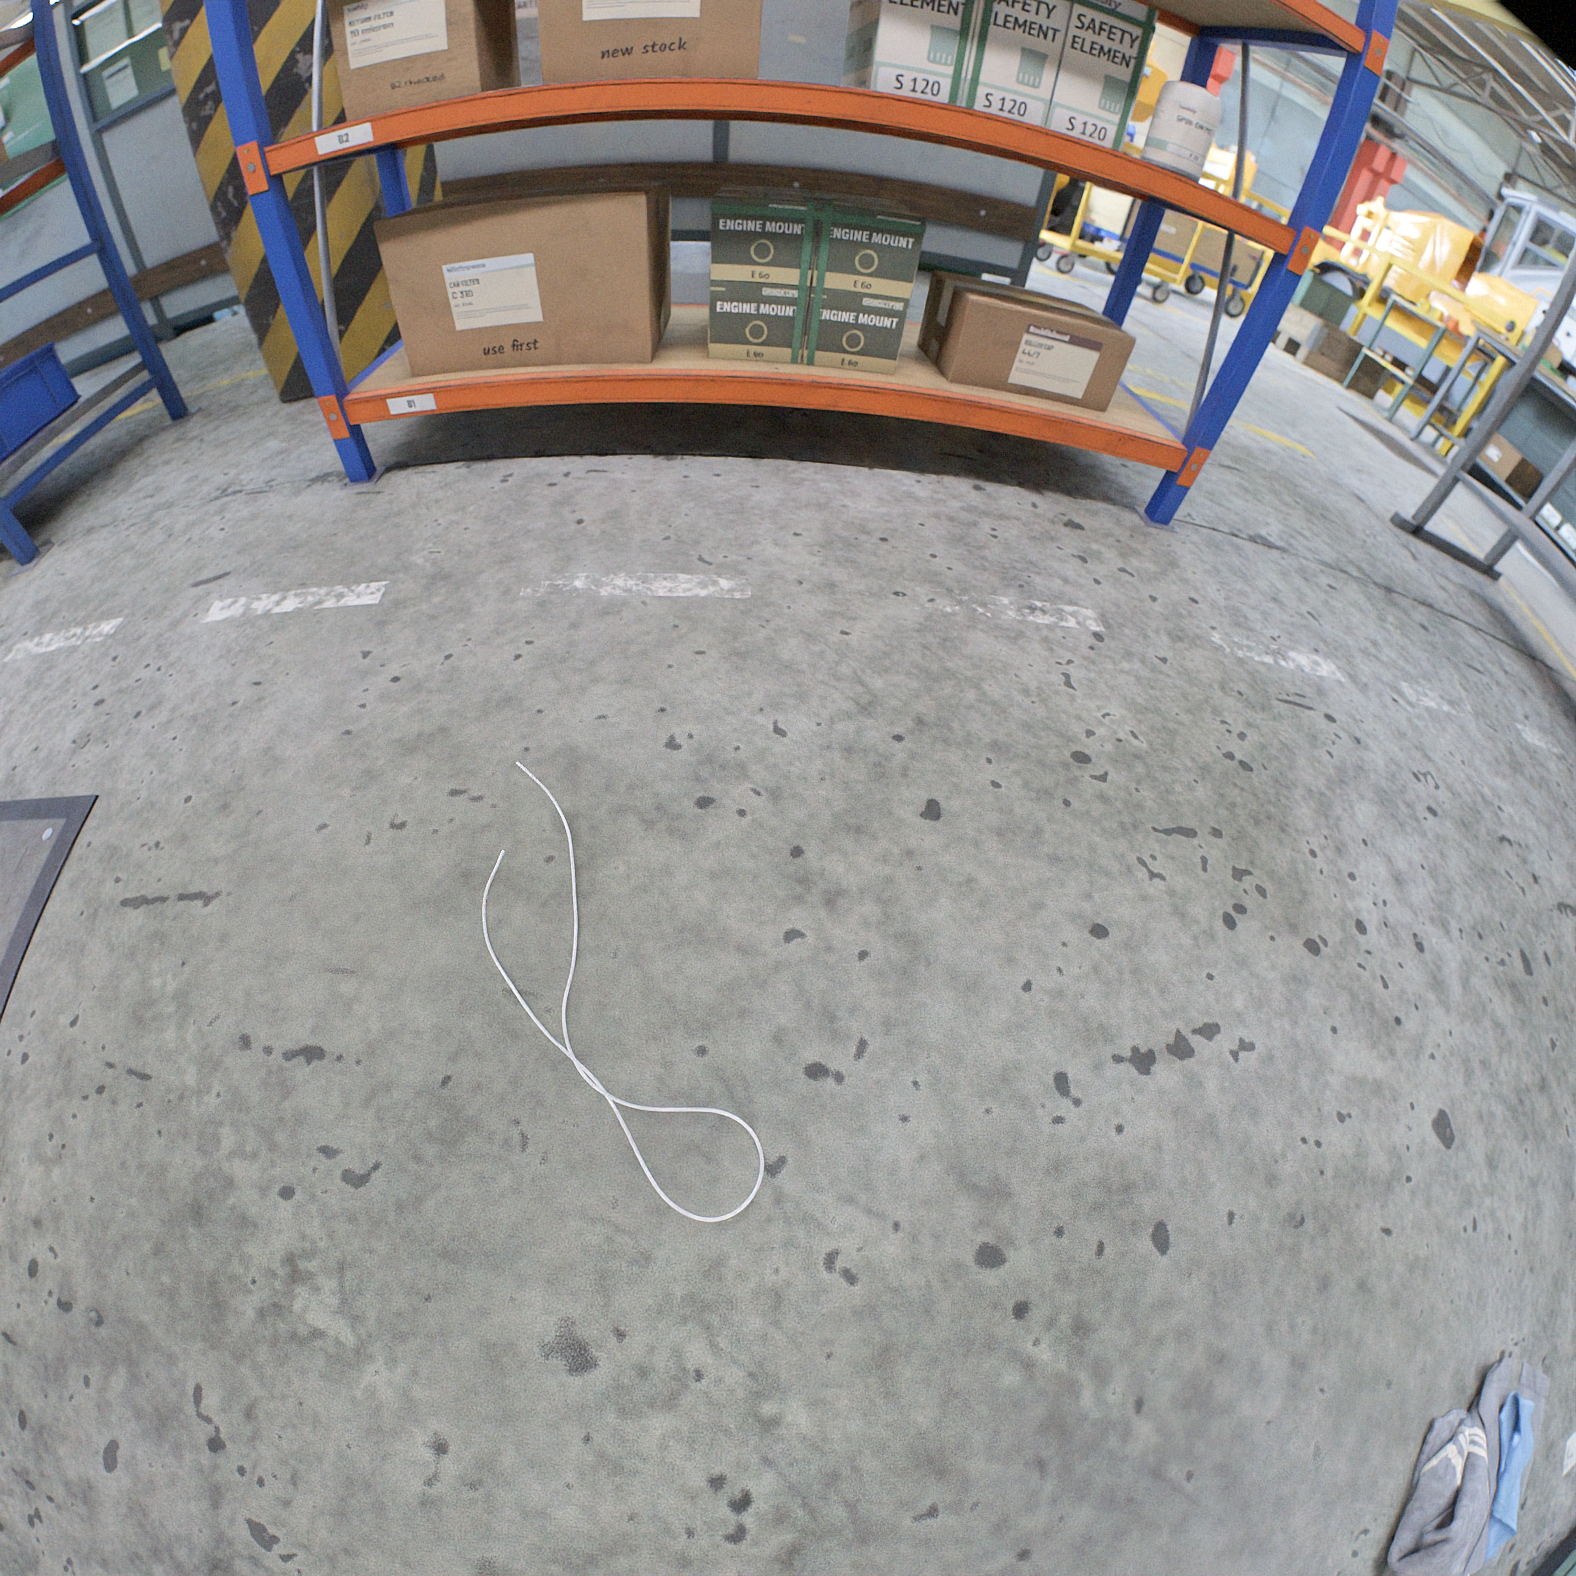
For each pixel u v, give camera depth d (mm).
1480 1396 280
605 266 651
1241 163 454
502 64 439
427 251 609
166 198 1241
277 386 1075
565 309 704
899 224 596
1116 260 2346
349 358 1052
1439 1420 282
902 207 656
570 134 1418
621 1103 437
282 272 555
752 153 1507
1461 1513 198
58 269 612
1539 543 814
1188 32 340
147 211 1256
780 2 972
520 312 703
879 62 418
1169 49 5170
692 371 769
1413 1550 217
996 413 783
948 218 1650
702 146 1485
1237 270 2639
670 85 415
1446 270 2639
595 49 386
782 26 1058
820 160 1518
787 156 1512
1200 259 2664
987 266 1816
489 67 418
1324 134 286
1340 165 306
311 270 859
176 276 1552
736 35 375
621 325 728
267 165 417
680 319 918
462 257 623
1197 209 452
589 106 433
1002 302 686
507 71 458
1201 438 751
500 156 1464
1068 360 742
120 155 972
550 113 436
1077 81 390
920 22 358
